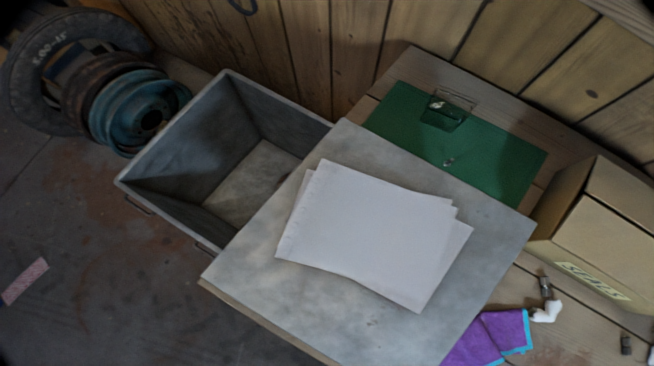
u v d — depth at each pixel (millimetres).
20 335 1270
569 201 443
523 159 557
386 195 371
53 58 1434
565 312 499
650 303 406
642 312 454
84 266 1352
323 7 682
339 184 374
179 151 1022
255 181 1401
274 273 351
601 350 482
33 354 1251
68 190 1436
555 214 454
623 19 191
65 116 1133
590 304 501
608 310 498
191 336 1286
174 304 1317
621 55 406
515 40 499
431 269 351
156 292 1328
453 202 369
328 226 363
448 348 331
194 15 1044
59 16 916
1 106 1555
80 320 1295
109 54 1118
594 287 485
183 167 1097
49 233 1387
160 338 1283
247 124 1259
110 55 1123
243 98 1090
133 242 1378
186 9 1030
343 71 895
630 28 193
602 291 480
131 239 1382
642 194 433
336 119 1245
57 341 1271
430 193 371
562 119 599
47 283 1332
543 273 515
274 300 344
